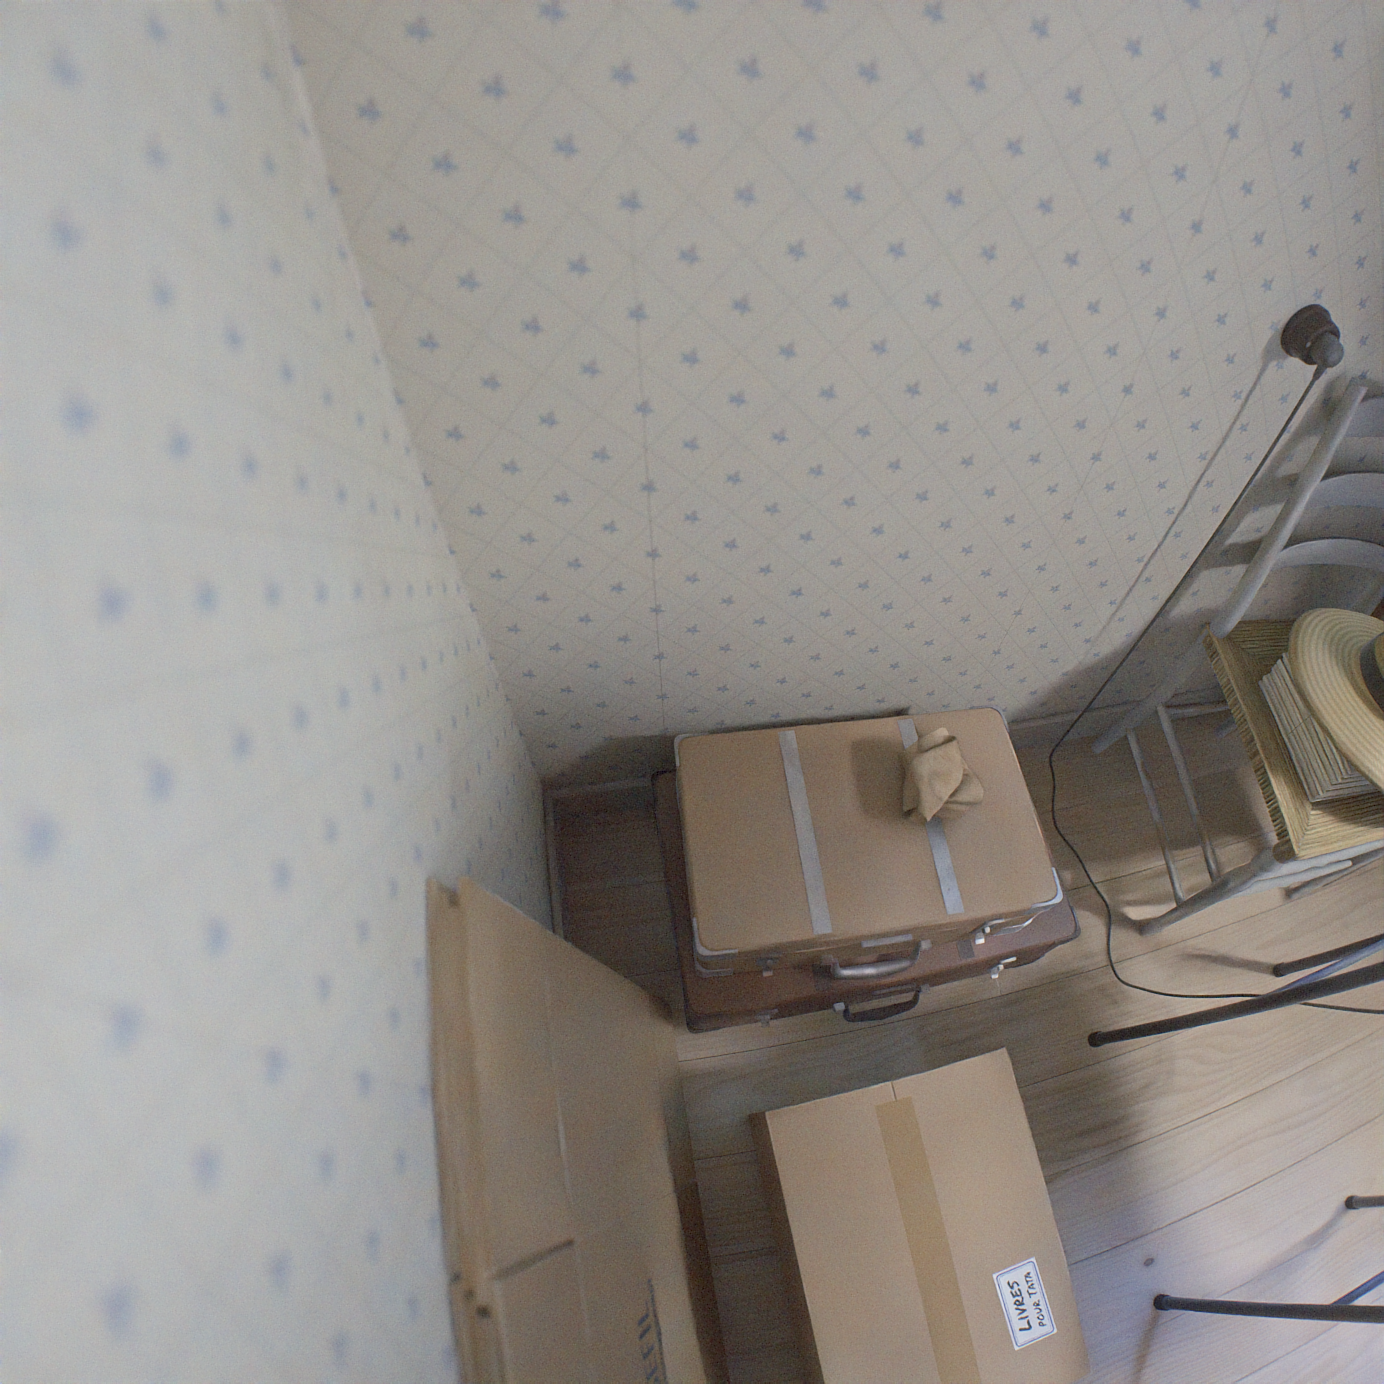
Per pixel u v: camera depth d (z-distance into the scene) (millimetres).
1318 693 813
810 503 792
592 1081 689
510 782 979
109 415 212
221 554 294
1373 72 368
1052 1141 1007
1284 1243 848
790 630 987
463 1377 349
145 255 226
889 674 1119
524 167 453
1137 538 912
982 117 445
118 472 218
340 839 392
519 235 498
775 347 619
